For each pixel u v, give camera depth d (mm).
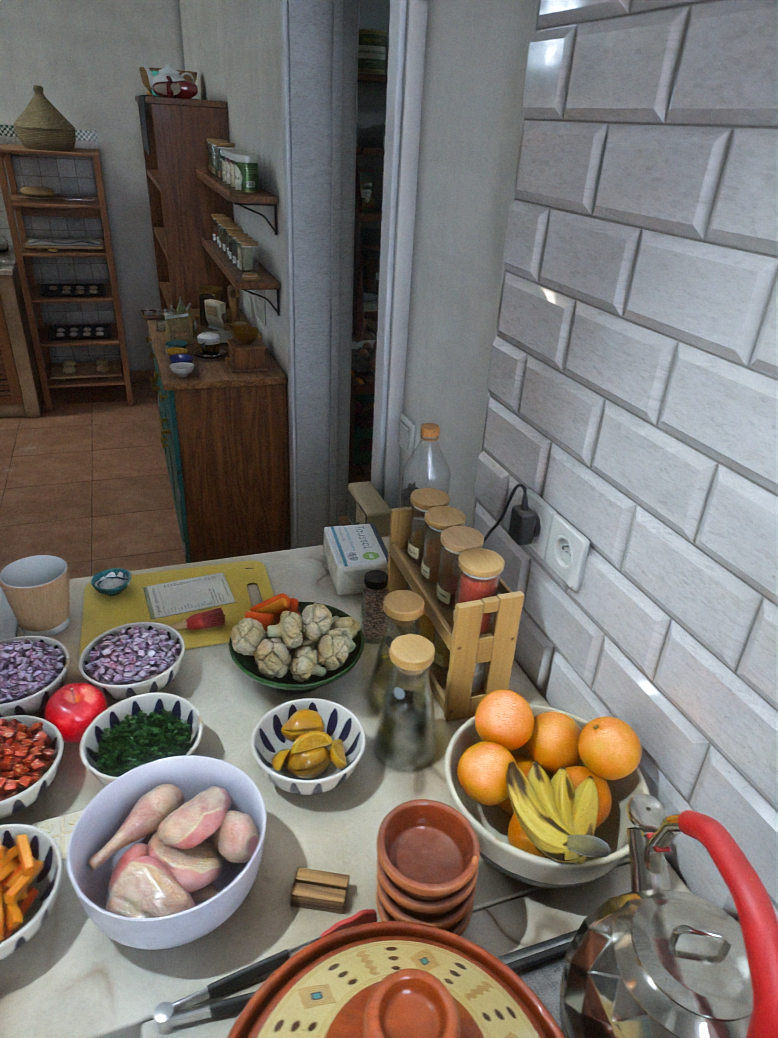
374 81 3453
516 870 805
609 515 929
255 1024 602
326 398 2669
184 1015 708
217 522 2911
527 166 1012
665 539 834
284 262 2529
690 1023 572
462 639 1014
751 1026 519
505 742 893
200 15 3589
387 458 1745
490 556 1025
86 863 799
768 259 667
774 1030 503
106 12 4188
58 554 3169
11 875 776
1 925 742
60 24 4147
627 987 600
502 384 1153
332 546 1381
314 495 2849
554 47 925
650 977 591
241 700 1105
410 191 1465
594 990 621
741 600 738
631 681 928
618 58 816
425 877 760
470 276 1288
